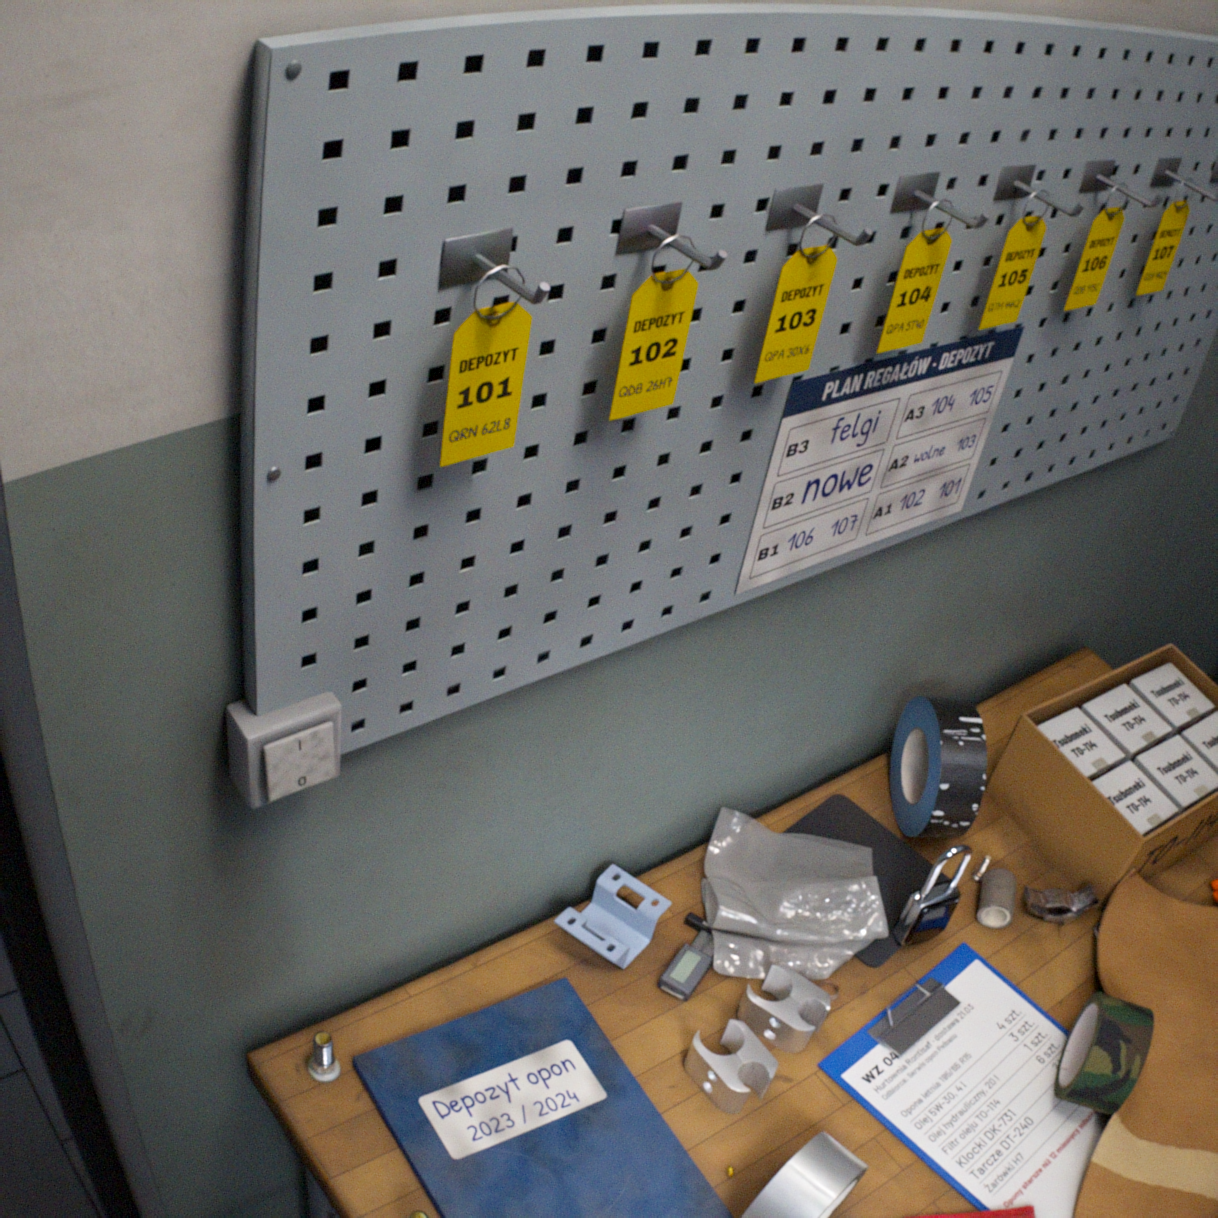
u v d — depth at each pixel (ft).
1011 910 4.355
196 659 2.723
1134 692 4.975
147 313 2.153
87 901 2.958
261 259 2.148
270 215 2.102
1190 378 4.642
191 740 2.857
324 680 2.894
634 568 3.313
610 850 4.289
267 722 2.828
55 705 2.553
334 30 1.998
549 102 2.287
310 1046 3.723
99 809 2.806
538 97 2.265
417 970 4.050
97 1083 4.291
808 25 2.509
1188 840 4.660
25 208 1.882
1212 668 7.516
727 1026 3.885
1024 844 4.730
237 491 2.522
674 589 3.470
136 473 2.346
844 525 3.764
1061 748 4.635
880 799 4.797
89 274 2.034
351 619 2.829
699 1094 3.807
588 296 2.655
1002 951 4.352
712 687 4.034
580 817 4.048
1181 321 4.316
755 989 4.117
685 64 2.404
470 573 2.966
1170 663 5.099
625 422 3.071
